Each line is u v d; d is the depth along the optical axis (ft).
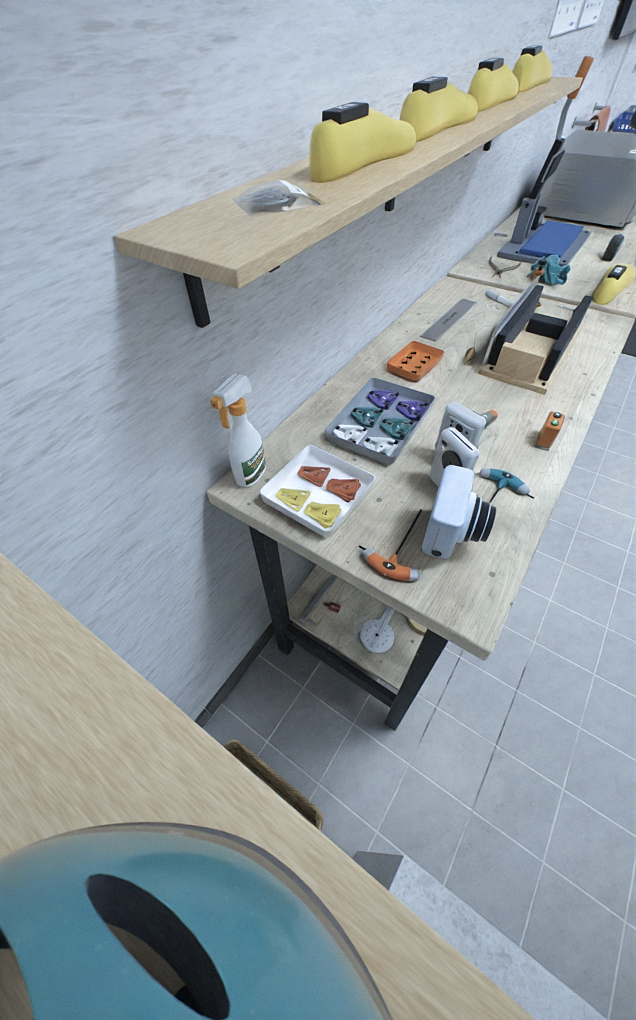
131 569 2.572
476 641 2.083
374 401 3.266
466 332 3.929
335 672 4.925
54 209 1.447
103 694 0.966
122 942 0.710
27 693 0.974
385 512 2.616
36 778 0.866
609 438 7.241
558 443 2.947
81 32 1.306
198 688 4.142
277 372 2.946
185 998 0.660
